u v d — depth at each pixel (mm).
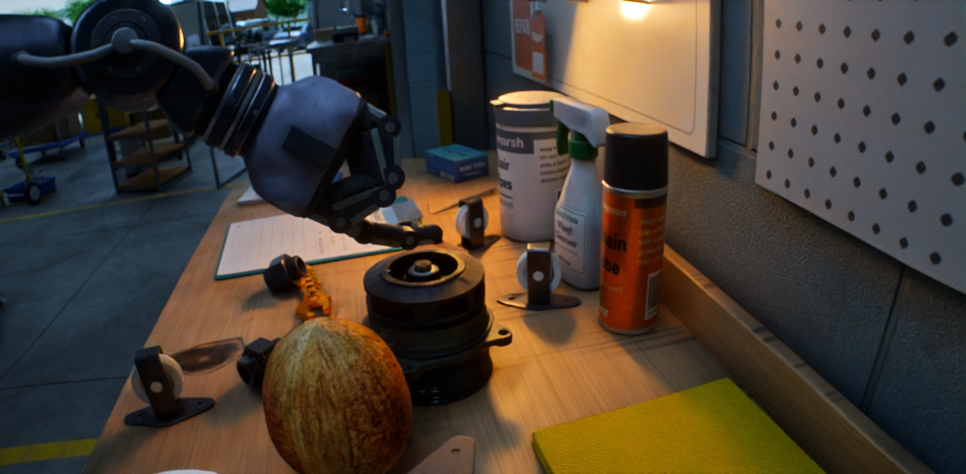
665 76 597
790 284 455
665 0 565
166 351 600
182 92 313
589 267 673
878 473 325
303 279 747
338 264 797
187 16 6069
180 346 610
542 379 536
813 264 422
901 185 308
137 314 2311
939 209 283
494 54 1405
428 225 453
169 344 614
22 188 4124
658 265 571
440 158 1127
